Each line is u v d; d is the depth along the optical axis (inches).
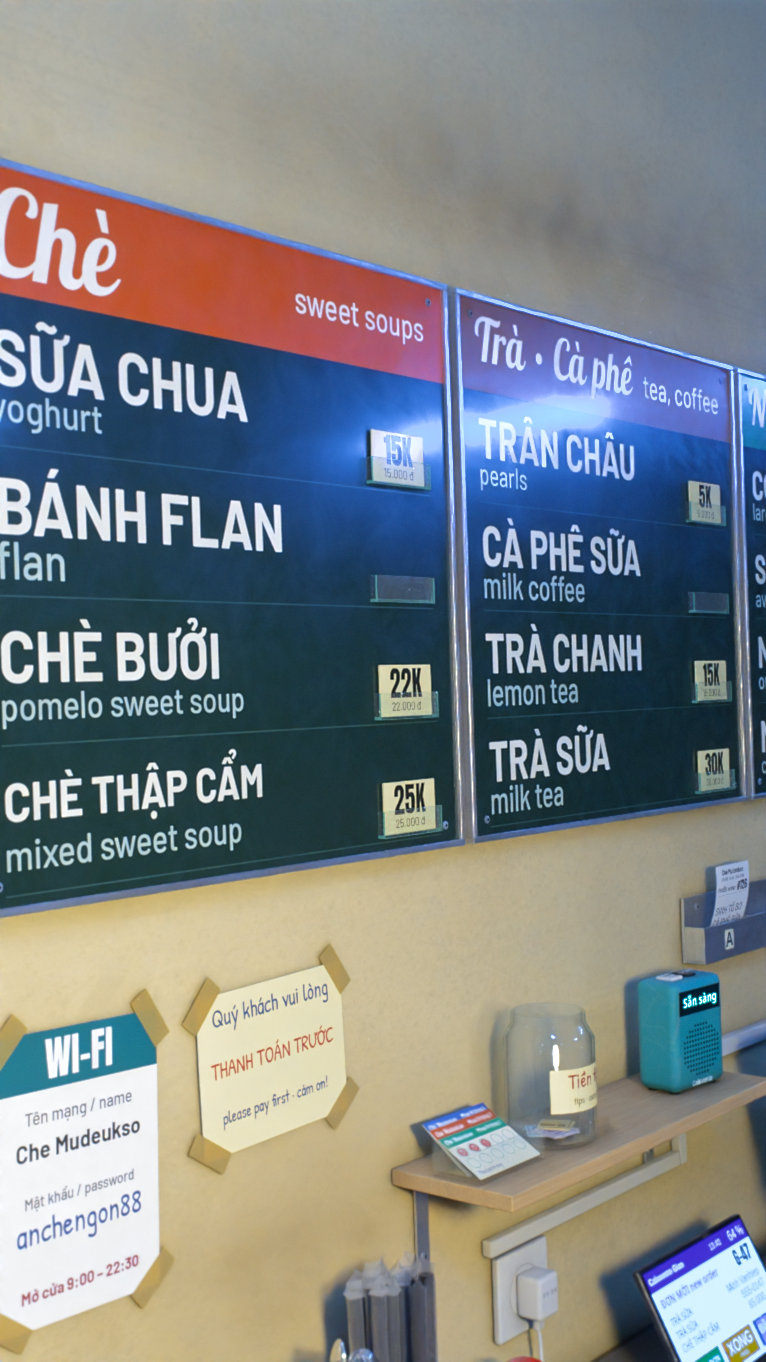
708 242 75.51
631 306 69.94
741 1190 75.32
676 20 73.76
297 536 52.02
